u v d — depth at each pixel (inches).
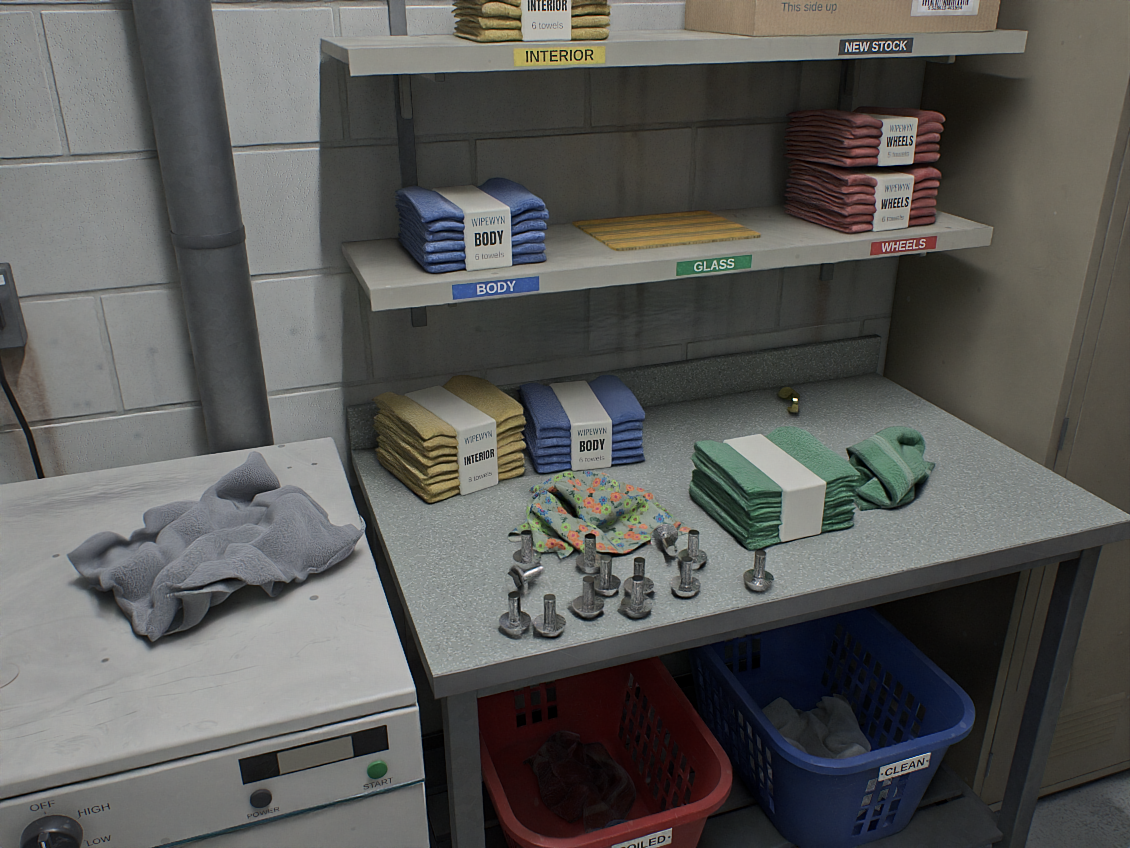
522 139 64.92
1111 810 84.53
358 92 60.38
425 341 68.20
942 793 75.12
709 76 67.57
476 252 56.20
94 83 55.47
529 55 51.26
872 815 72.98
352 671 41.67
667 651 52.44
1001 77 65.97
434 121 62.59
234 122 58.68
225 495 52.13
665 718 70.94
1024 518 59.46
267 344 64.57
